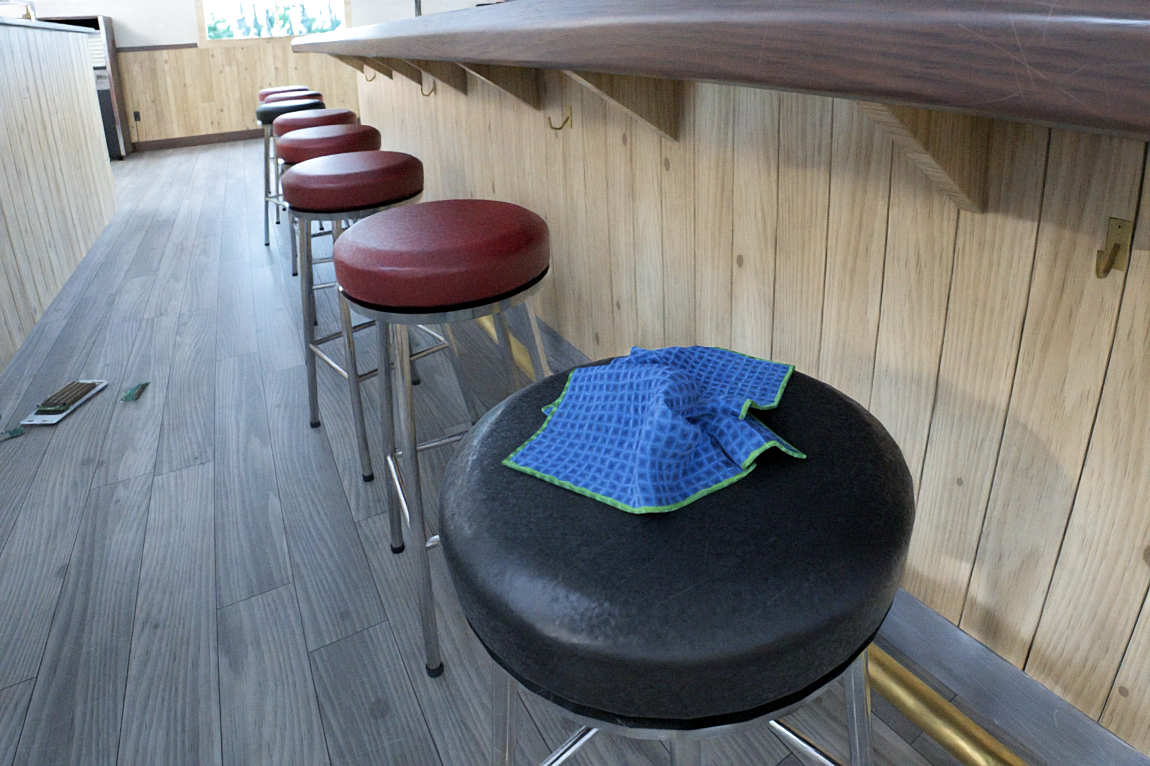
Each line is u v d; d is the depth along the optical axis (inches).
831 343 42.64
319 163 59.09
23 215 87.32
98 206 132.54
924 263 35.92
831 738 34.70
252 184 181.01
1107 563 28.68
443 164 109.68
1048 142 29.26
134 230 133.98
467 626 42.46
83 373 72.29
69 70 122.92
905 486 17.10
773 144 44.32
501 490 16.15
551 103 70.76
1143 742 27.65
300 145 74.33
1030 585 32.34
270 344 83.70
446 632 41.78
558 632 12.52
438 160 112.06
